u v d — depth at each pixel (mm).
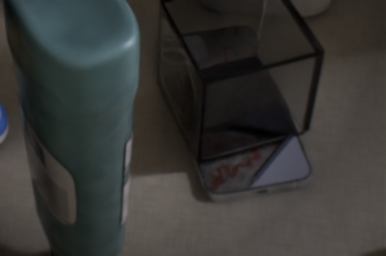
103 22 415
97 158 441
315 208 596
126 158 455
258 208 597
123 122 433
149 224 589
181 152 632
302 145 624
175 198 604
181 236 582
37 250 576
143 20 726
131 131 448
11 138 642
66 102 409
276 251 573
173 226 588
